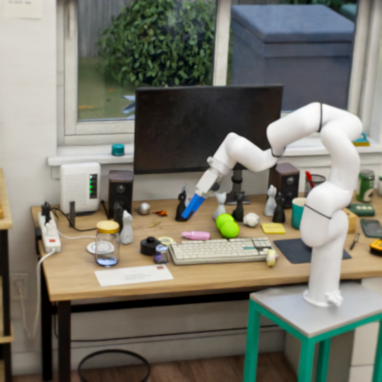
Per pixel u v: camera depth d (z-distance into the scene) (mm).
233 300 3970
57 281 3126
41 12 3420
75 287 3094
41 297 3754
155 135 3461
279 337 4170
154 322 4013
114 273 3191
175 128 3468
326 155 3893
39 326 3896
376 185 4014
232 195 3795
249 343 3248
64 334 3160
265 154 3207
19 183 3648
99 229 3195
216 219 3616
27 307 3851
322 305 3124
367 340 3436
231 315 4088
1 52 3447
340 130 2915
